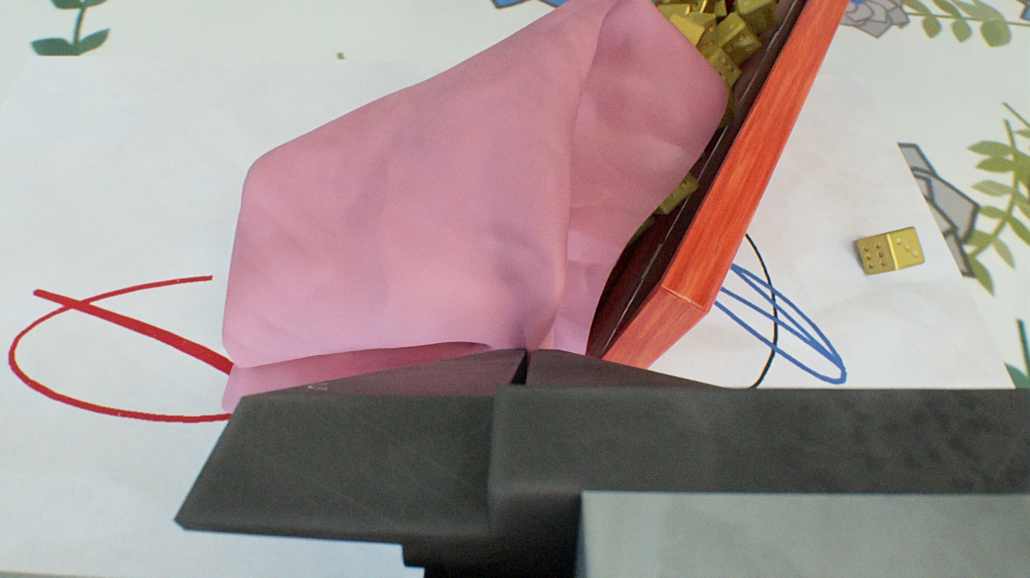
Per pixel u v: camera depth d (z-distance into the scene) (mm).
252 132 238
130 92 246
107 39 262
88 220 212
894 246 208
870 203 241
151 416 177
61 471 167
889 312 215
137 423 176
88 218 212
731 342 204
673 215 195
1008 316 218
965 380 202
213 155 231
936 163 257
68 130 233
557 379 50
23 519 160
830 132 262
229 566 158
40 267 201
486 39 278
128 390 181
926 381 201
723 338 204
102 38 262
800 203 239
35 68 250
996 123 274
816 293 217
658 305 119
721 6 270
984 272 228
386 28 278
